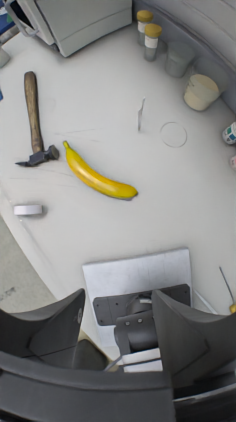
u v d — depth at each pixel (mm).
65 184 383
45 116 384
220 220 358
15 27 407
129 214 374
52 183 386
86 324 388
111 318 356
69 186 383
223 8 162
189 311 78
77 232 384
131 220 374
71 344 95
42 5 190
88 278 368
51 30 266
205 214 361
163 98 361
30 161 367
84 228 382
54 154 359
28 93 363
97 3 244
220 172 355
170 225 368
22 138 390
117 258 378
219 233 359
